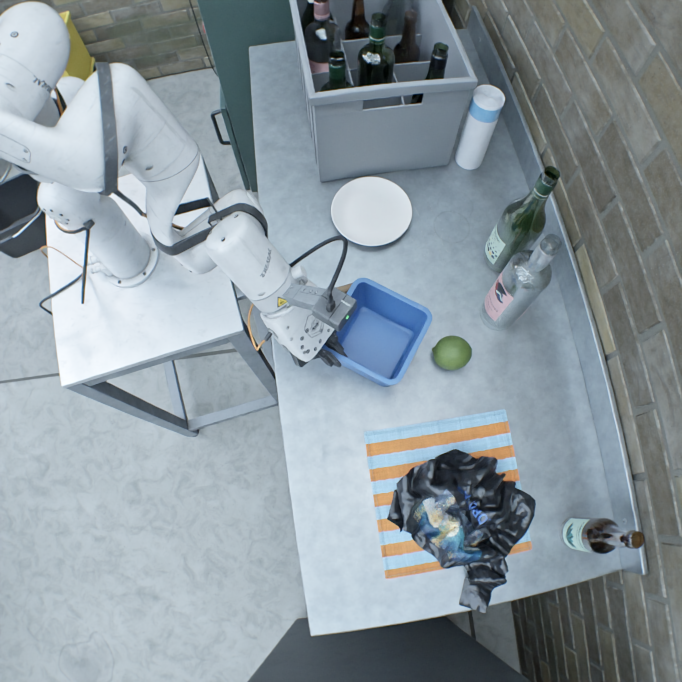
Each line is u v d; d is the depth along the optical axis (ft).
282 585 5.203
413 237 3.335
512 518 2.756
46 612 4.978
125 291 3.135
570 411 2.990
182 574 5.207
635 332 2.512
